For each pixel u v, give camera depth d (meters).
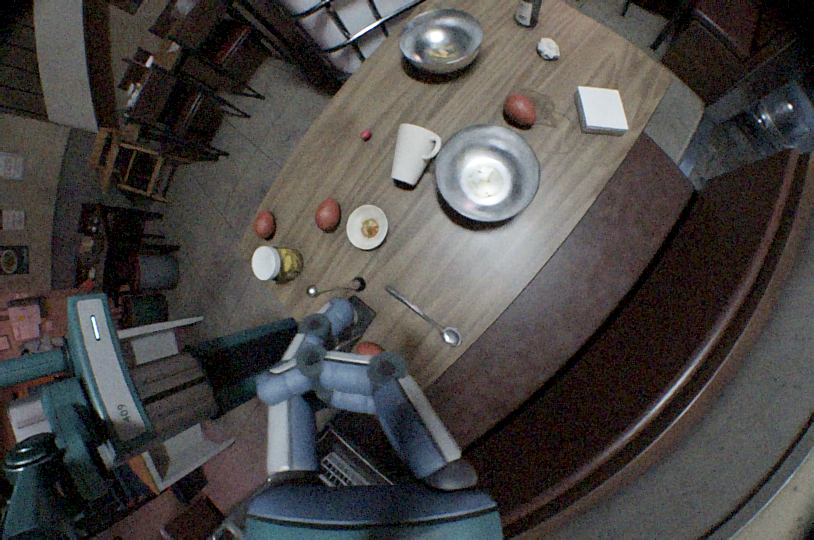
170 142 1.241
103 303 0.281
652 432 0.291
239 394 0.631
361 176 0.576
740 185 0.286
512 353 0.765
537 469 0.446
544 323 0.728
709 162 0.727
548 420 0.554
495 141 0.452
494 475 0.549
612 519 0.262
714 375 0.234
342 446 0.909
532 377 0.750
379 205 0.569
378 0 0.610
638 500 0.248
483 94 0.474
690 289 0.362
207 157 1.584
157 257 1.759
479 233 0.512
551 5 0.377
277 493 0.054
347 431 1.274
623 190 0.608
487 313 0.522
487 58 0.457
